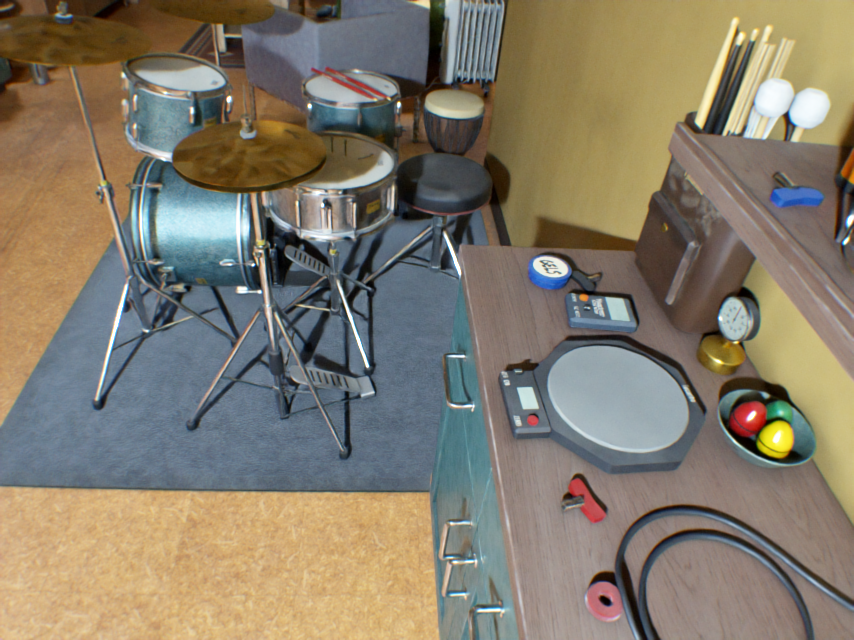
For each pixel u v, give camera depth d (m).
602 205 1.472
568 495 0.670
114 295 2.182
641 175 1.254
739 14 0.899
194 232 1.927
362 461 1.709
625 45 1.336
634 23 1.287
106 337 2.012
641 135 1.254
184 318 1.914
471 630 0.658
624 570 0.605
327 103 2.150
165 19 5.005
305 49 2.645
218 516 1.549
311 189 1.556
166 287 2.152
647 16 1.223
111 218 1.626
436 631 1.367
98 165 1.523
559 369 0.787
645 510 0.661
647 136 1.226
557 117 1.851
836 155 0.641
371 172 1.662
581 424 0.718
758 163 0.603
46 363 1.899
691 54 1.047
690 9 1.048
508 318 0.900
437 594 1.322
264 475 1.649
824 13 0.716
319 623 1.362
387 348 2.072
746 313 0.779
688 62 1.058
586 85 1.592
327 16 5.318
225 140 1.271
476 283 0.961
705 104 0.845
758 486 0.695
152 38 4.575
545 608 0.570
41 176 2.827
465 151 2.646
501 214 2.641
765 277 0.841
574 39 1.692
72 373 1.877
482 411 0.838
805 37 0.753
